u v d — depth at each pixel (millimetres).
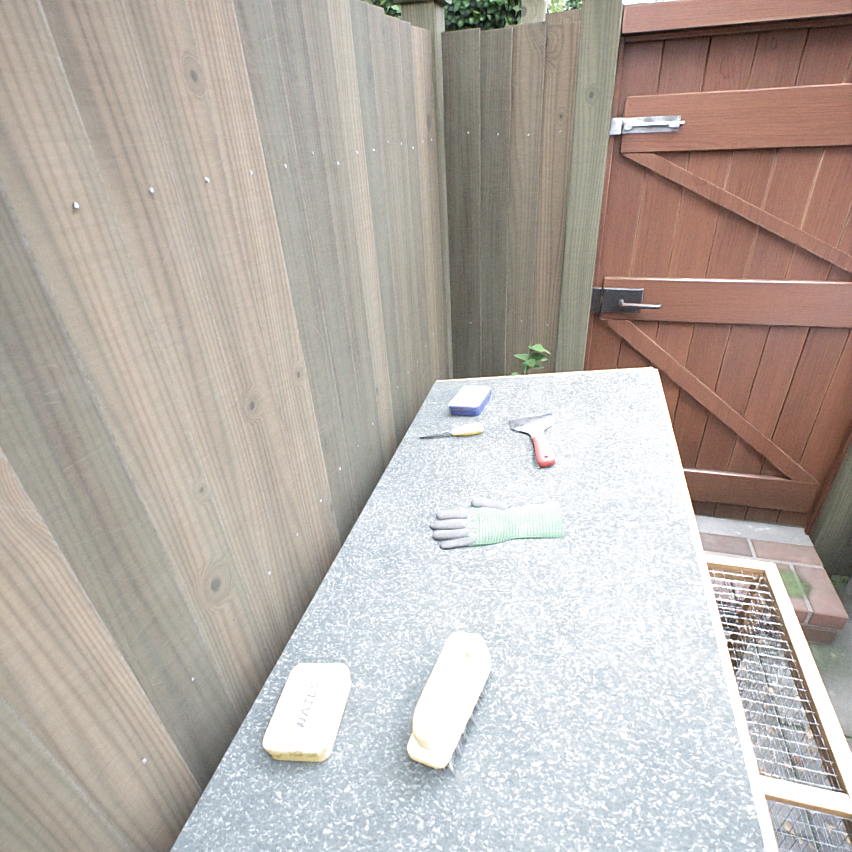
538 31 1362
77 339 488
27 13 411
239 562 775
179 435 617
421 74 1363
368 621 754
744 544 1946
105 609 547
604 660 633
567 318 1715
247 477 761
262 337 763
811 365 1677
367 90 1052
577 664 635
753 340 1682
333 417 1030
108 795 572
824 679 1648
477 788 536
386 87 1141
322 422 996
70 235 468
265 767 596
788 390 1738
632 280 1659
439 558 840
